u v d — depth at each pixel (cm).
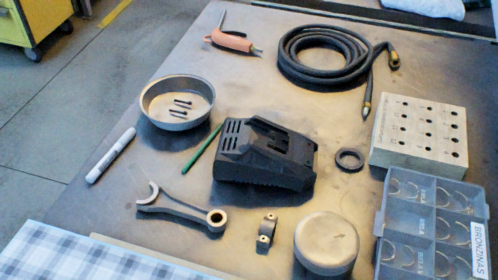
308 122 85.1
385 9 112.1
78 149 200.9
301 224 62.4
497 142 81.5
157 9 291.0
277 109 87.8
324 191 73.3
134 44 261.7
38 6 232.0
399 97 83.5
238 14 114.0
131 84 234.7
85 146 202.3
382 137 75.9
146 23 278.5
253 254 64.9
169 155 78.9
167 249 65.5
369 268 63.4
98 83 235.2
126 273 60.7
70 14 258.1
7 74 240.5
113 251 63.1
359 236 67.2
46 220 69.0
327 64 98.6
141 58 251.6
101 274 60.6
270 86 93.0
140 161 77.9
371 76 93.5
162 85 88.4
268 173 70.5
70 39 265.2
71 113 218.2
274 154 69.7
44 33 240.8
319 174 75.9
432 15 108.0
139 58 251.6
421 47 103.5
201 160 78.1
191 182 74.5
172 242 66.3
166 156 78.7
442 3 106.4
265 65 98.3
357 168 76.0
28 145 202.6
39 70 243.2
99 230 67.8
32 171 191.5
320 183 74.5
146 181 74.7
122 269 61.1
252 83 93.7
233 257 64.6
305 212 70.3
